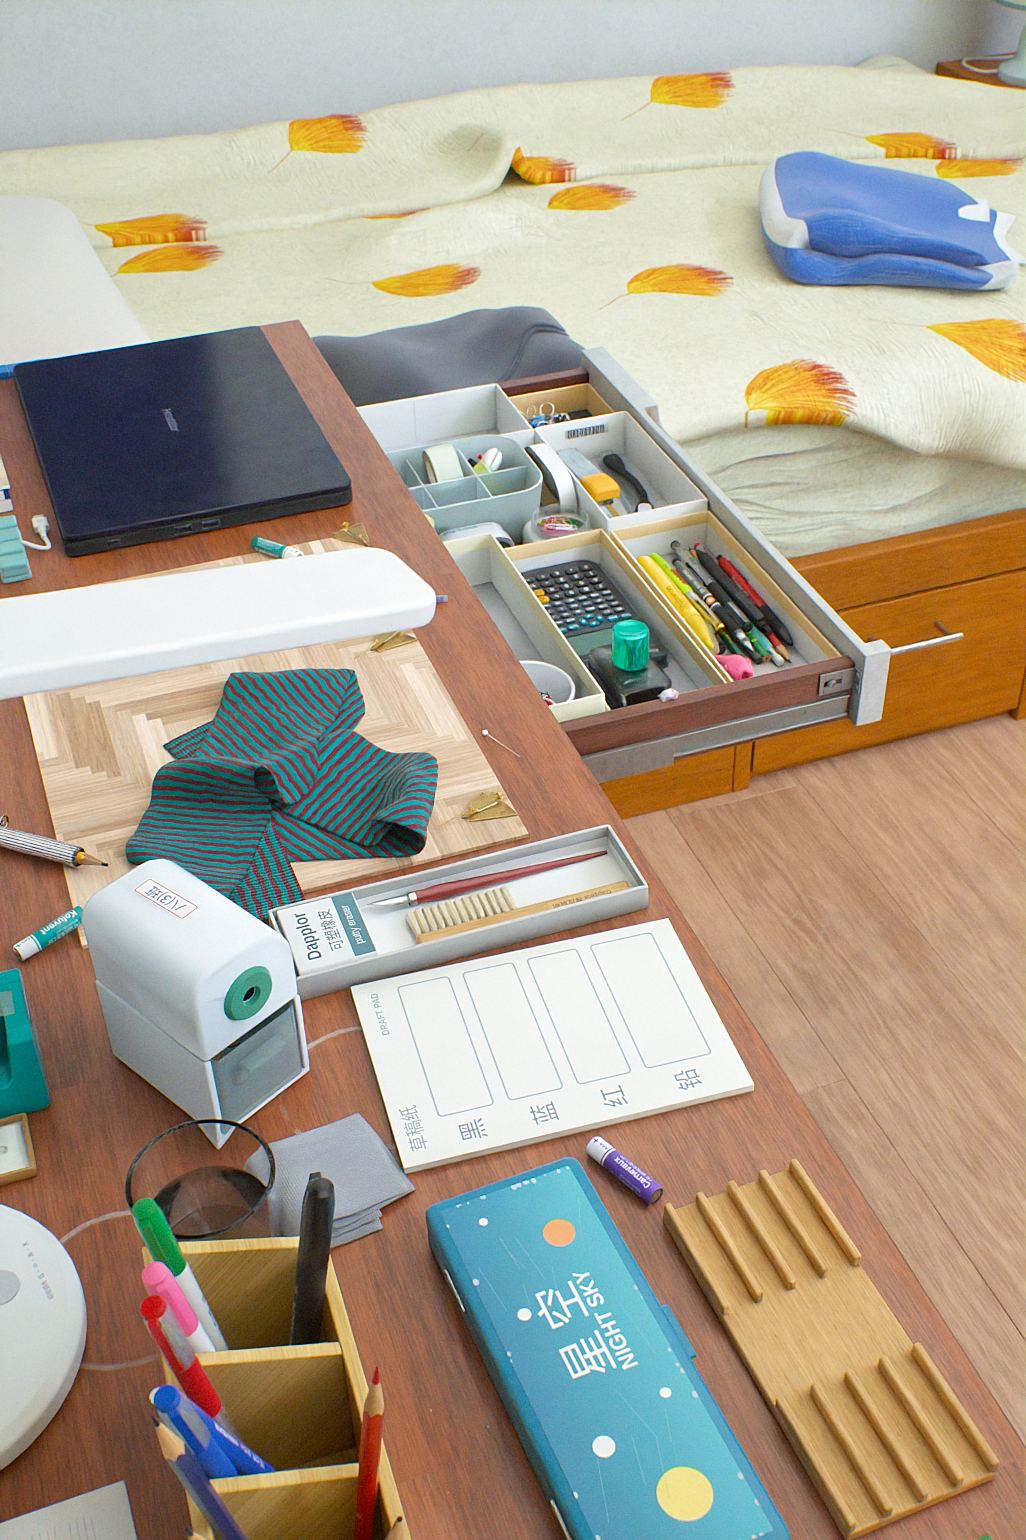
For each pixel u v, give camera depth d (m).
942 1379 0.737
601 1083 0.881
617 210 2.409
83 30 2.571
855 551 2.094
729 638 1.395
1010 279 2.124
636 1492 0.686
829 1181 0.836
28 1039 0.848
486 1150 0.850
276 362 1.525
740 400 1.949
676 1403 0.717
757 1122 0.866
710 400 1.949
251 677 1.149
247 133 2.531
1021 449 2.043
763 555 1.421
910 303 2.141
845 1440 0.716
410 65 2.770
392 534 1.326
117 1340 0.774
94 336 1.877
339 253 2.285
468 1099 0.874
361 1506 0.638
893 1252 0.803
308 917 0.962
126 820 1.056
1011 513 2.159
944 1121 1.818
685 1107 0.874
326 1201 0.665
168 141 2.511
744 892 2.104
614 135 2.605
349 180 2.474
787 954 2.019
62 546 1.321
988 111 2.664
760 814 2.220
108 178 2.472
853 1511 0.699
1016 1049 1.896
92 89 2.624
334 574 0.668
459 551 1.451
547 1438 0.705
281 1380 0.679
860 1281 0.784
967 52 3.101
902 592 2.147
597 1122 0.861
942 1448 0.712
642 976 0.940
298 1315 0.703
